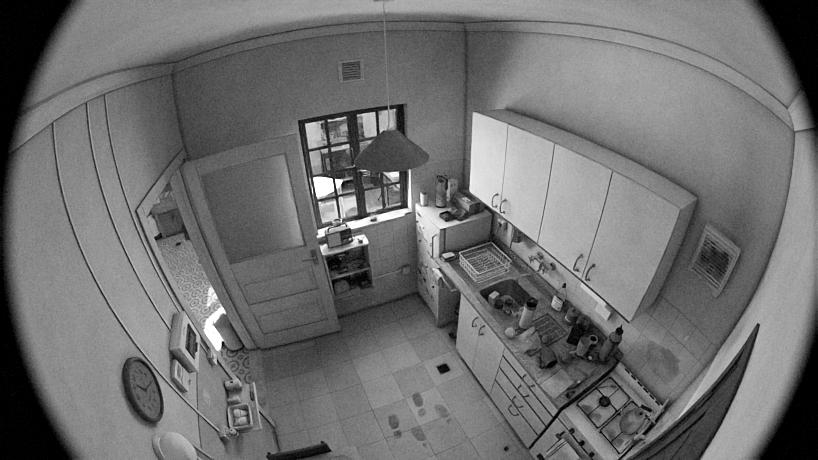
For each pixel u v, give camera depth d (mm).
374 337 3115
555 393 1575
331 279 2816
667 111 1087
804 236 160
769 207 597
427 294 3278
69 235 472
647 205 1108
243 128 2061
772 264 507
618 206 1265
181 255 4317
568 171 1515
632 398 1458
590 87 1496
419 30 2222
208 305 3416
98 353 497
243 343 2857
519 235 2198
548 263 2263
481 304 2254
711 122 856
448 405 2444
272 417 2277
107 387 467
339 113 2417
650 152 1264
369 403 2475
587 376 1641
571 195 1539
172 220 4697
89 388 355
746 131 655
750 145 653
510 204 2065
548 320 2071
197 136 1914
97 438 248
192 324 1309
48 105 219
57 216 396
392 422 2318
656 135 1198
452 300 3086
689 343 1154
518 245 2572
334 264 2881
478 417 2322
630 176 1201
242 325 2714
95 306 570
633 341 1576
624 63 1220
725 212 895
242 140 2100
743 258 802
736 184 799
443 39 2336
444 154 2910
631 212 1200
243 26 1086
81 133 535
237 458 1210
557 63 1653
